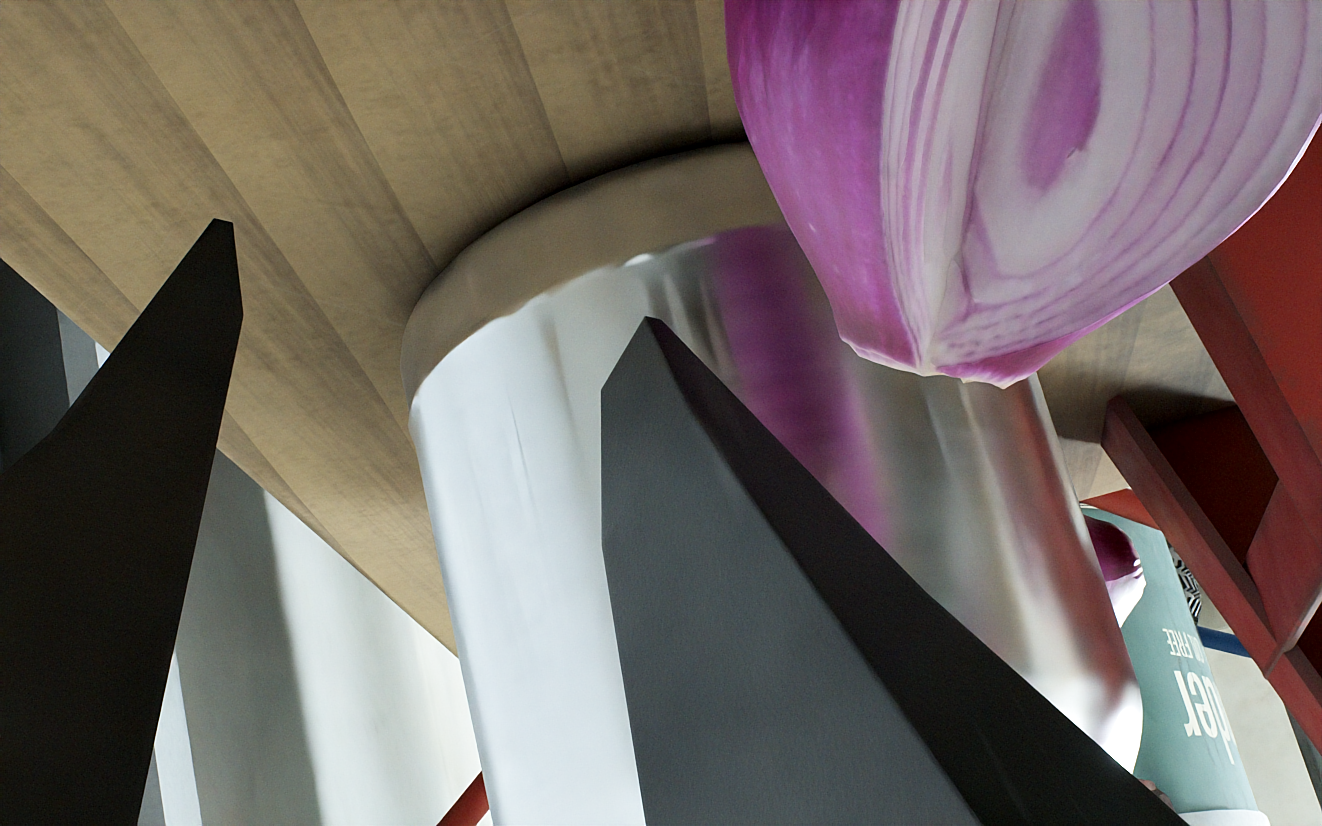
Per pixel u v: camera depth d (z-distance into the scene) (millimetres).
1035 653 297
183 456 126
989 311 241
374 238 329
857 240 227
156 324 140
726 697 150
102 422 126
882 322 238
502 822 319
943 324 242
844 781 135
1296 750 3553
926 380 310
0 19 254
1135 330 451
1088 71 232
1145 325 450
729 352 304
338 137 298
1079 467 537
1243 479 505
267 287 336
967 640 141
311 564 1247
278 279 335
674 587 158
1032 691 138
